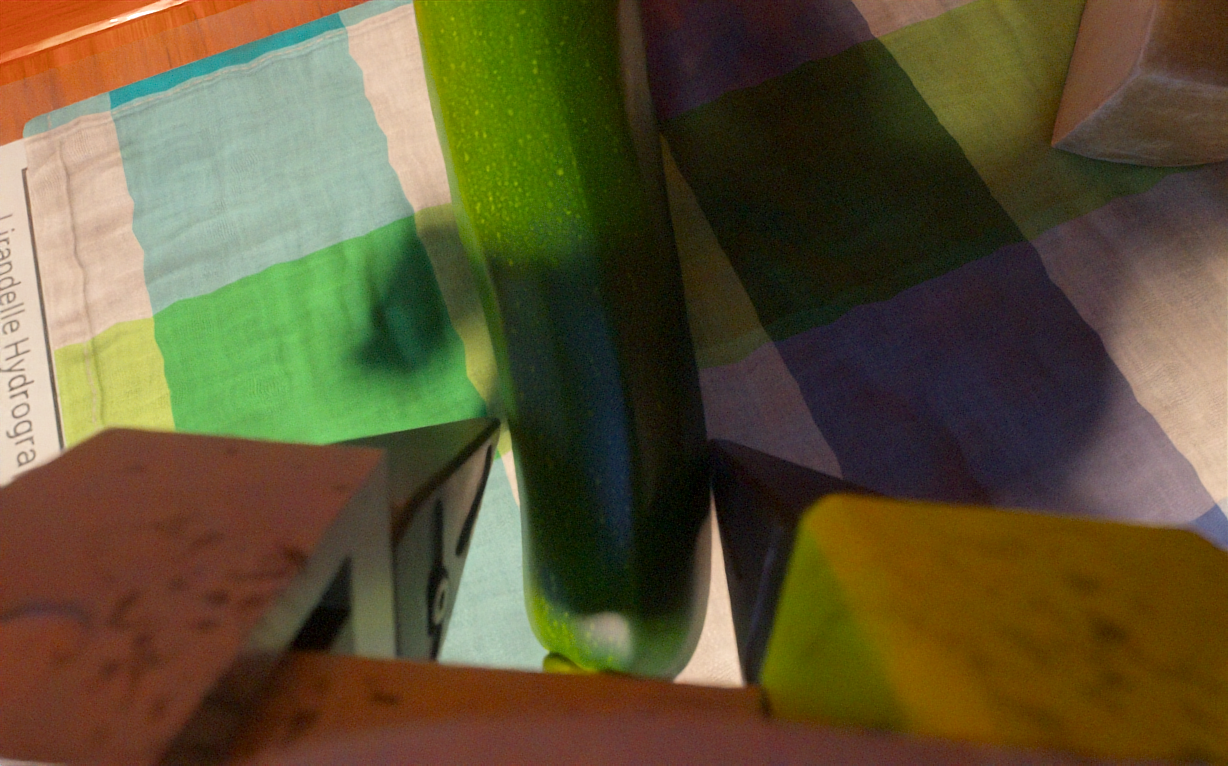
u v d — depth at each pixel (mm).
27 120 168
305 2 178
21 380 144
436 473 69
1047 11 162
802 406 132
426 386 136
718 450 106
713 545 124
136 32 177
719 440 113
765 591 75
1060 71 156
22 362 146
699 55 162
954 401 131
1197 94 123
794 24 164
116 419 137
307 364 139
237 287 146
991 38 160
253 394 137
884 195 147
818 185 148
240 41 174
